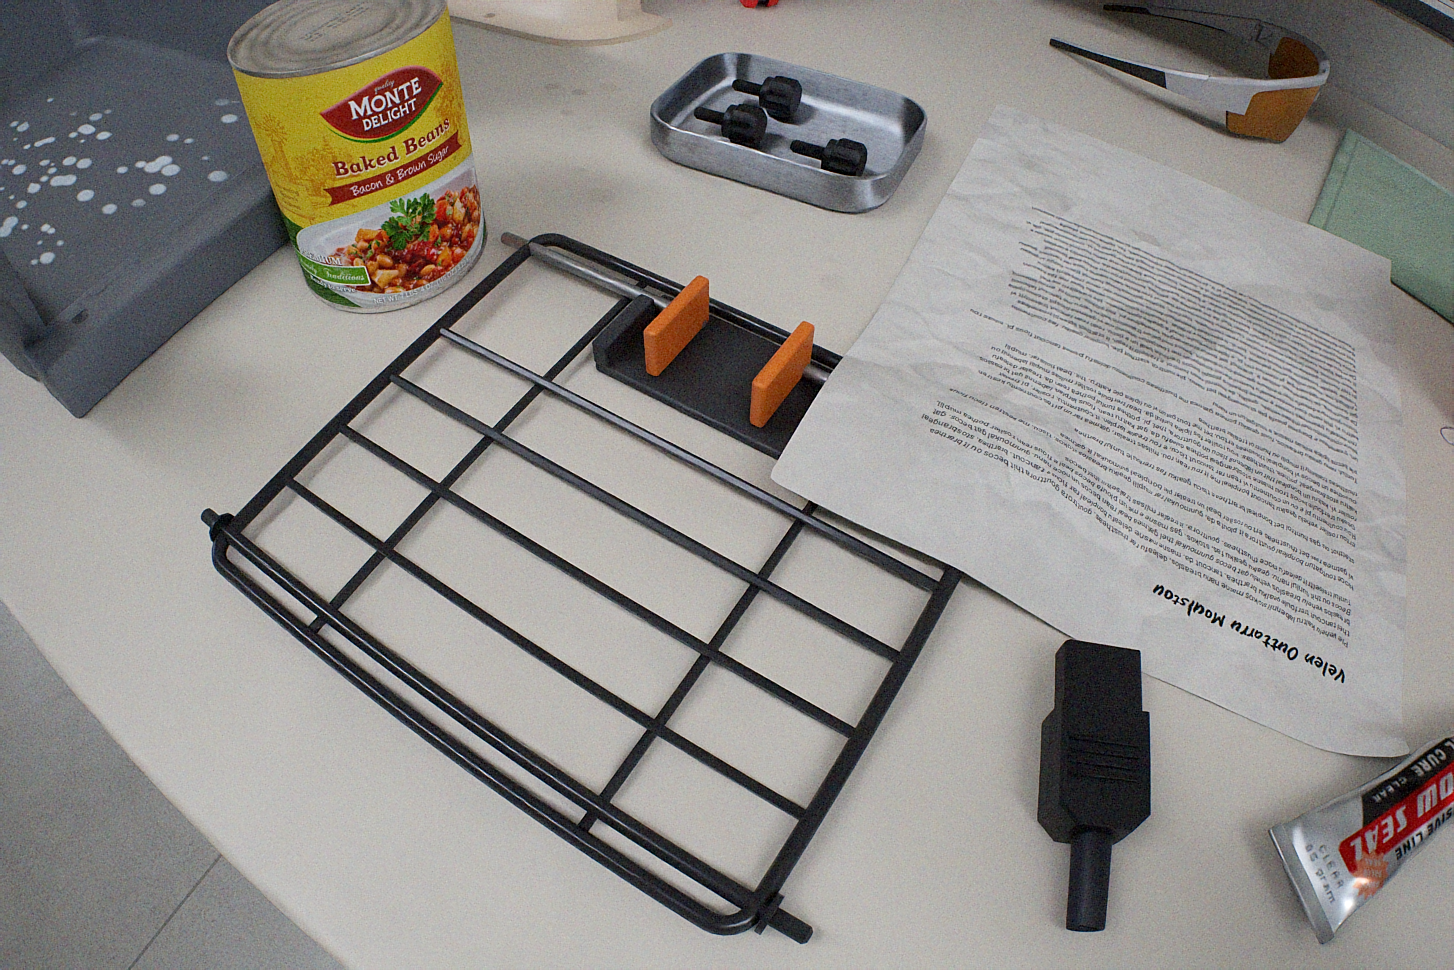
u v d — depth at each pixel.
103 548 0.257
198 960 0.863
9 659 1.067
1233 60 0.479
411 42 0.248
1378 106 0.473
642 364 0.298
